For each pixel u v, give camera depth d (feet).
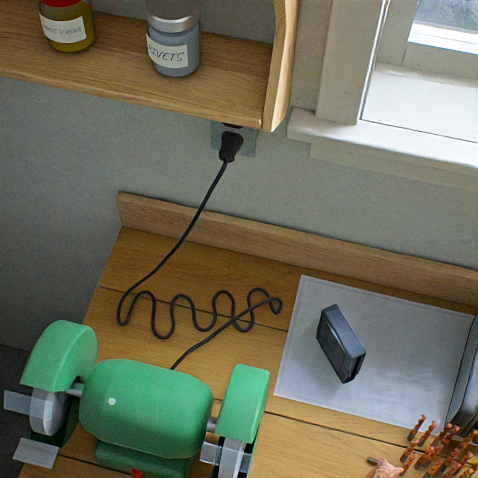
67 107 4.056
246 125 3.100
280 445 4.004
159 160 4.237
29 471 3.915
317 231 4.412
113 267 4.586
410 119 3.560
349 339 3.955
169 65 3.092
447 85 3.682
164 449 3.506
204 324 4.385
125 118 4.007
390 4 3.467
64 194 4.793
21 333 6.997
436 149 3.463
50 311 6.398
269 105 3.038
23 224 5.258
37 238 5.376
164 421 3.464
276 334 4.356
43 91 3.997
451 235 4.117
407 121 3.553
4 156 4.609
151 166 4.303
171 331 4.333
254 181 4.171
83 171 4.523
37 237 5.363
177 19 2.919
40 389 3.501
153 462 3.766
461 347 4.323
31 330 6.870
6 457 6.767
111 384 3.530
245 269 4.589
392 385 4.193
